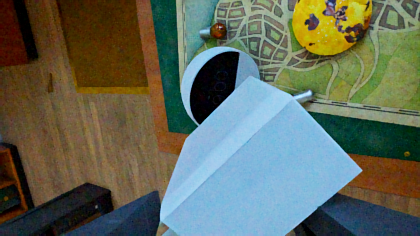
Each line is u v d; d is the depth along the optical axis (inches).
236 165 2.69
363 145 12.98
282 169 2.70
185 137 19.50
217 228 2.85
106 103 64.69
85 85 67.30
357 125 12.89
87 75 65.69
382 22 11.30
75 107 72.97
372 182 13.27
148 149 60.53
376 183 13.19
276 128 2.60
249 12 14.34
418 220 2.23
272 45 14.12
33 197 109.02
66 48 67.88
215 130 3.68
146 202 3.67
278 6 13.44
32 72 81.25
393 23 11.10
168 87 19.01
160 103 19.99
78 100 71.21
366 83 12.21
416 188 12.30
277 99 2.67
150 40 18.88
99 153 72.41
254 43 14.64
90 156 75.45
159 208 4.13
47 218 63.76
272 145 2.64
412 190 12.41
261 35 14.31
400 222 2.23
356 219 2.38
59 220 62.96
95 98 66.67
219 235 2.87
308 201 2.78
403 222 2.23
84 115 71.53
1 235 58.88
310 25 11.82
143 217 3.54
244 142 2.65
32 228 60.36
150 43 18.96
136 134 61.48
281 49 13.92
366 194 37.06
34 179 103.25
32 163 100.13
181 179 3.09
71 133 77.95
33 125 90.83
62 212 65.28
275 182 2.73
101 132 69.19
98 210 72.66
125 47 55.64
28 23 74.14
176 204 2.82
